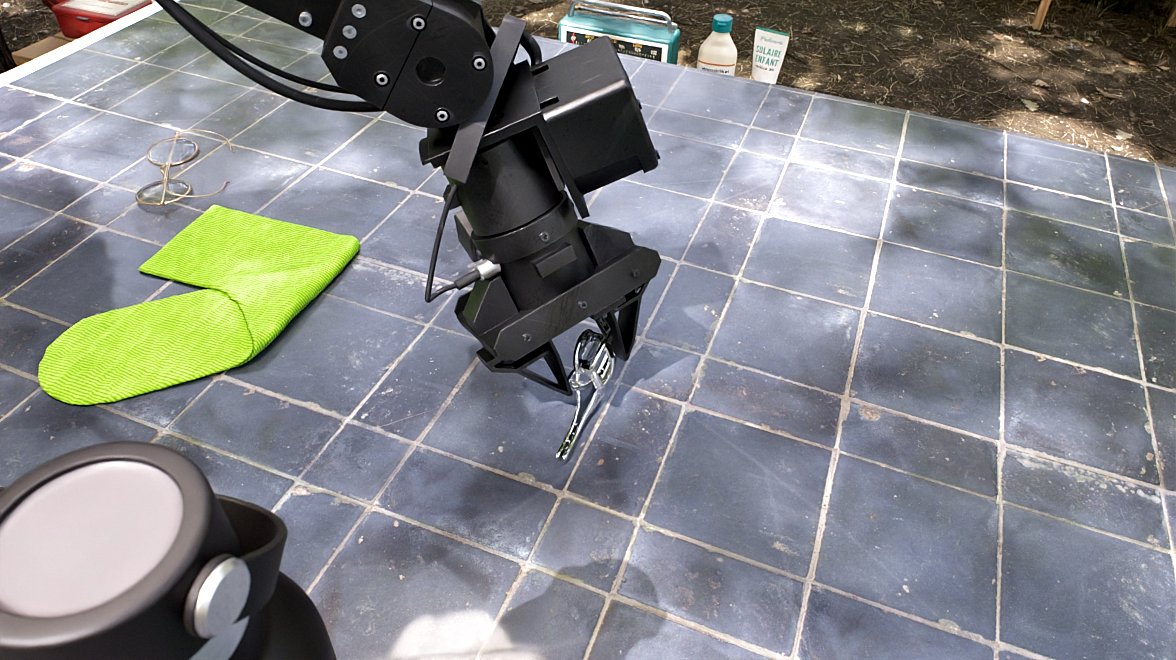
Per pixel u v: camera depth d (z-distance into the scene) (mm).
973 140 856
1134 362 611
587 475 510
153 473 180
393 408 545
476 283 495
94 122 807
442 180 756
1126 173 821
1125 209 770
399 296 630
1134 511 508
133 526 170
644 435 536
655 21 1443
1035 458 537
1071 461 537
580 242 489
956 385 585
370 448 519
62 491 176
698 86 925
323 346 586
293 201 719
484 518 484
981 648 437
